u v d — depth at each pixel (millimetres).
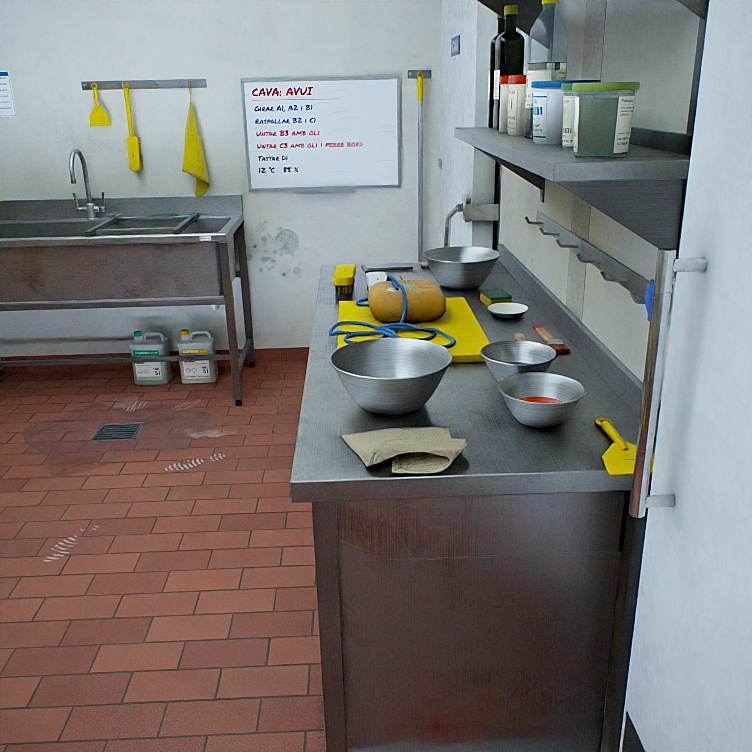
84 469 3174
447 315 2010
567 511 1334
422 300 1913
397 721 1488
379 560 1355
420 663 1440
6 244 3452
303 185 3982
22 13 3660
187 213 4007
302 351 4316
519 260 2445
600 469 1232
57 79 3769
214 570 2485
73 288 3579
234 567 2498
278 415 3660
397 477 1221
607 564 1377
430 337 1816
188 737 1843
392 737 1502
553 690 1475
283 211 4038
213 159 3931
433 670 1447
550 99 1401
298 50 3764
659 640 1144
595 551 1366
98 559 2557
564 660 1450
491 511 1329
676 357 1051
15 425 3613
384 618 1400
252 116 3853
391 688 1458
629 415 1430
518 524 1340
